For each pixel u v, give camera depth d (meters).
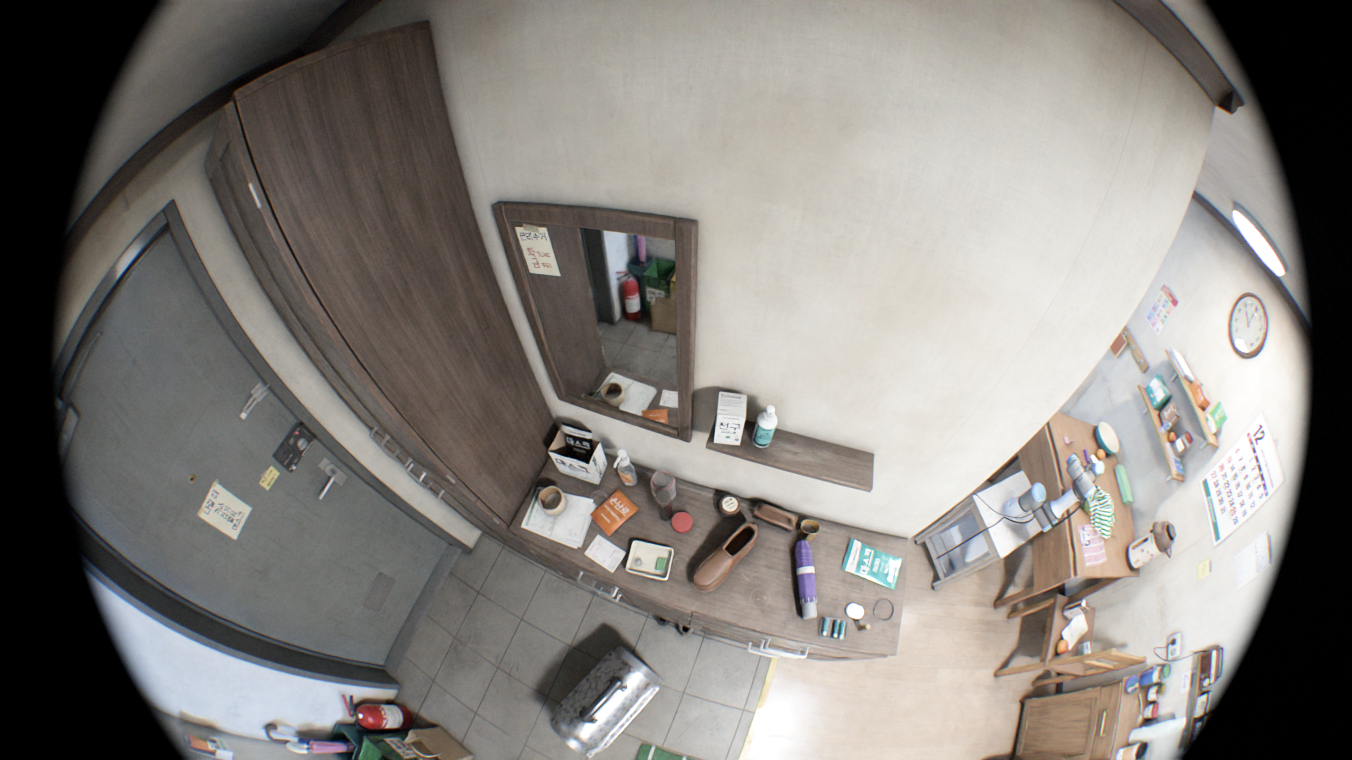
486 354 0.856
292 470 0.818
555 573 1.727
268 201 0.279
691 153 0.486
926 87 0.309
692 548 1.057
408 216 0.540
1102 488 1.097
